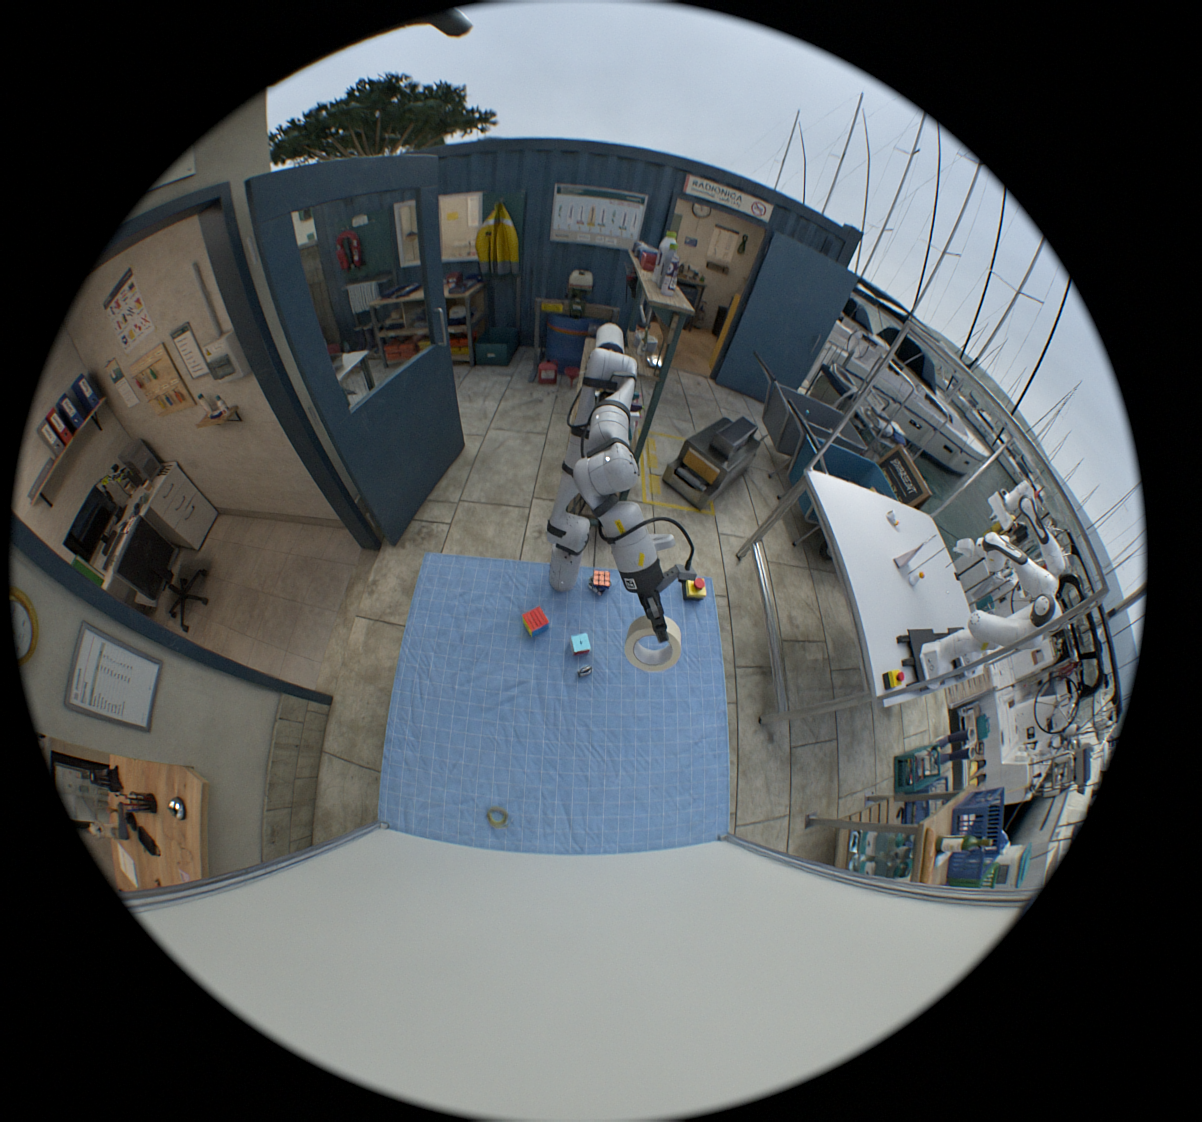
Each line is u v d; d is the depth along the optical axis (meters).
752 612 1.978
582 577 1.139
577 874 0.559
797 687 1.737
